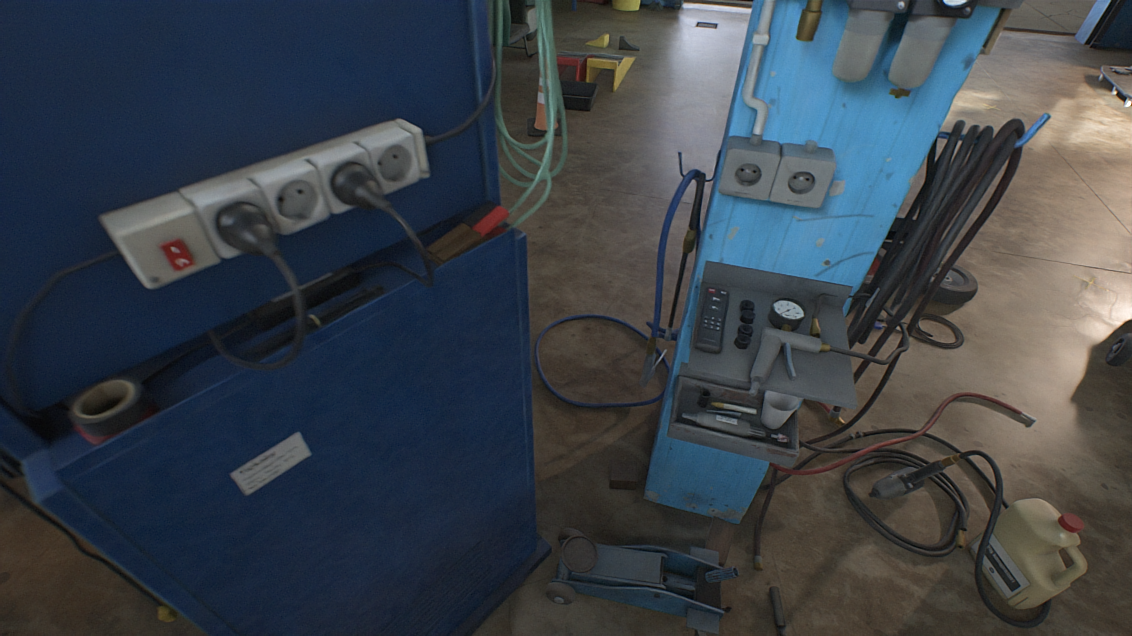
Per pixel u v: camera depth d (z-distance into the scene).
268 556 0.661
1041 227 2.894
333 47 0.485
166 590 0.570
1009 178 0.934
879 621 1.426
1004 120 3.988
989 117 4.025
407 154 0.559
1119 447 1.850
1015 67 4.926
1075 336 2.261
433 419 0.776
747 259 1.019
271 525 0.639
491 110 0.643
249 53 0.440
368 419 0.675
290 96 0.479
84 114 0.383
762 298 1.038
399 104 0.560
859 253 0.947
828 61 0.770
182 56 0.409
